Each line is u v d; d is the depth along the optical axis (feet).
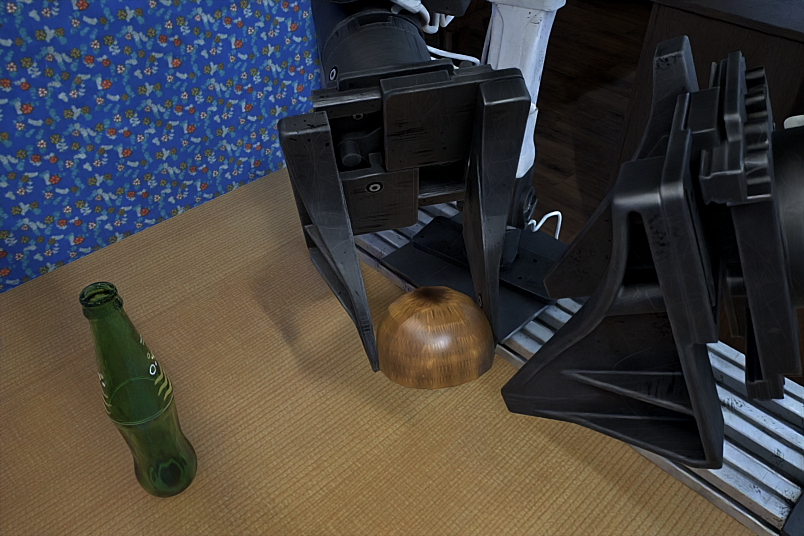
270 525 1.937
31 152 2.527
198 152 3.068
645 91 6.100
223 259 2.893
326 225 0.933
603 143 9.539
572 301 2.508
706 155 0.567
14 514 1.956
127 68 2.638
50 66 2.427
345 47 1.040
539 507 1.989
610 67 11.666
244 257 2.905
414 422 2.228
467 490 2.032
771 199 0.528
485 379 2.377
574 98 10.682
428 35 12.784
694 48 5.587
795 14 5.213
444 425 2.219
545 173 8.887
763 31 5.103
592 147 9.446
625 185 0.536
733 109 0.564
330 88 0.907
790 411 2.124
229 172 3.253
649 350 0.672
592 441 2.174
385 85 0.883
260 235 3.031
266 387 2.339
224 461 2.104
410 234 2.880
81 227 2.826
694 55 5.614
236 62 2.983
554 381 0.764
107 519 1.947
